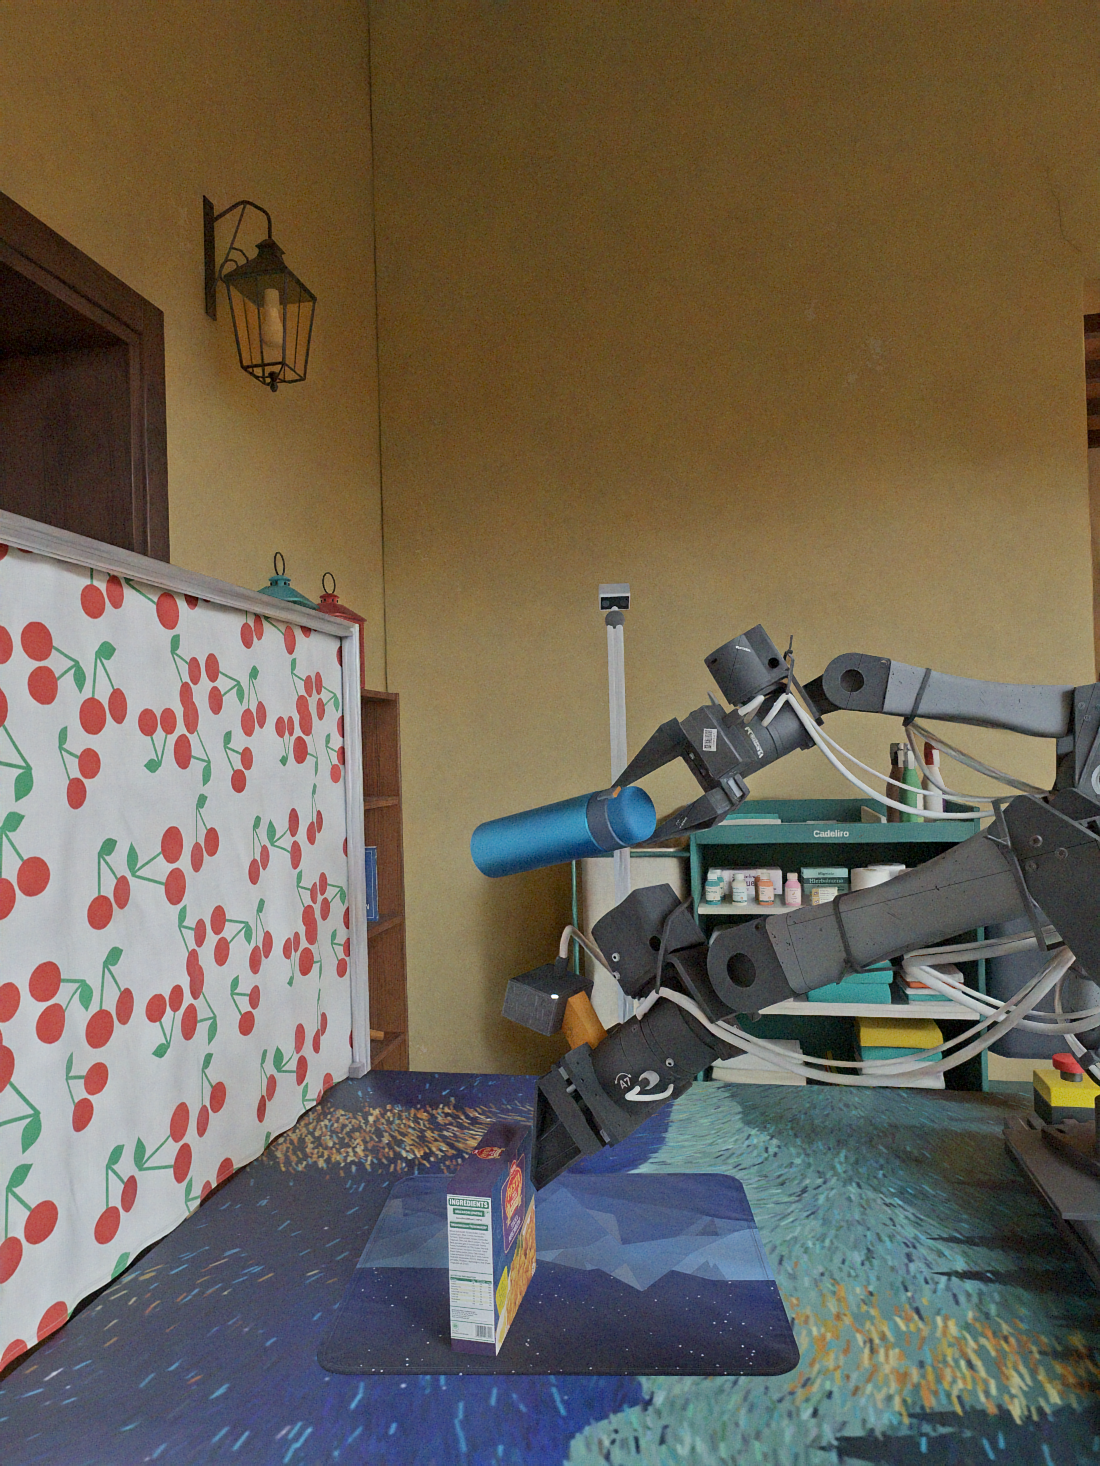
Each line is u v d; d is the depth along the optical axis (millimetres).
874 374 3210
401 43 3548
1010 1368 715
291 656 1273
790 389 3265
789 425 3265
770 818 3096
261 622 1197
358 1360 744
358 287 3412
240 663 1136
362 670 2694
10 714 772
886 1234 913
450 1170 1080
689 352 3333
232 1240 937
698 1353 741
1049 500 3100
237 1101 1103
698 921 2748
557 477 3426
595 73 3402
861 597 3216
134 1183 914
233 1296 840
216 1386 720
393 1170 1084
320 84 3143
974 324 3147
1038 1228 916
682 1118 1211
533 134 3447
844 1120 1190
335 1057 1376
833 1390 696
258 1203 1013
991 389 3136
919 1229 921
